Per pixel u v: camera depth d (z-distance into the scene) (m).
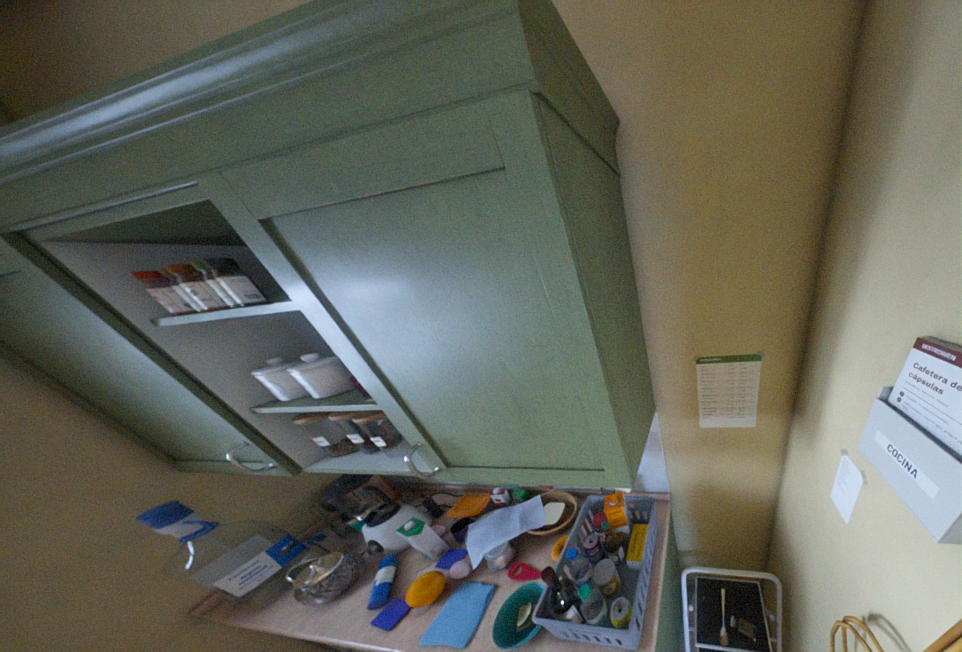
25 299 0.547
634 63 0.483
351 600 0.894
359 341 0.484
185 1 0.522
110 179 0.397
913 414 0.325
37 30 0.579
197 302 0.557
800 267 0.617
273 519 1.068
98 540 0.760
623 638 0.645
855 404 0.483
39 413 0.699
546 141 0.299
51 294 0.529
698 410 0.874
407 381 0.520
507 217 0.341
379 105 0.306
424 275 0.398
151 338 0.576
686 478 1.058
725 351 0.752
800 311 0.668
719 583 1.167
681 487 1.091
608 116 0.484
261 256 0.411
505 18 0.257
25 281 0.520
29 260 0.481
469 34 0.266
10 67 0.624
